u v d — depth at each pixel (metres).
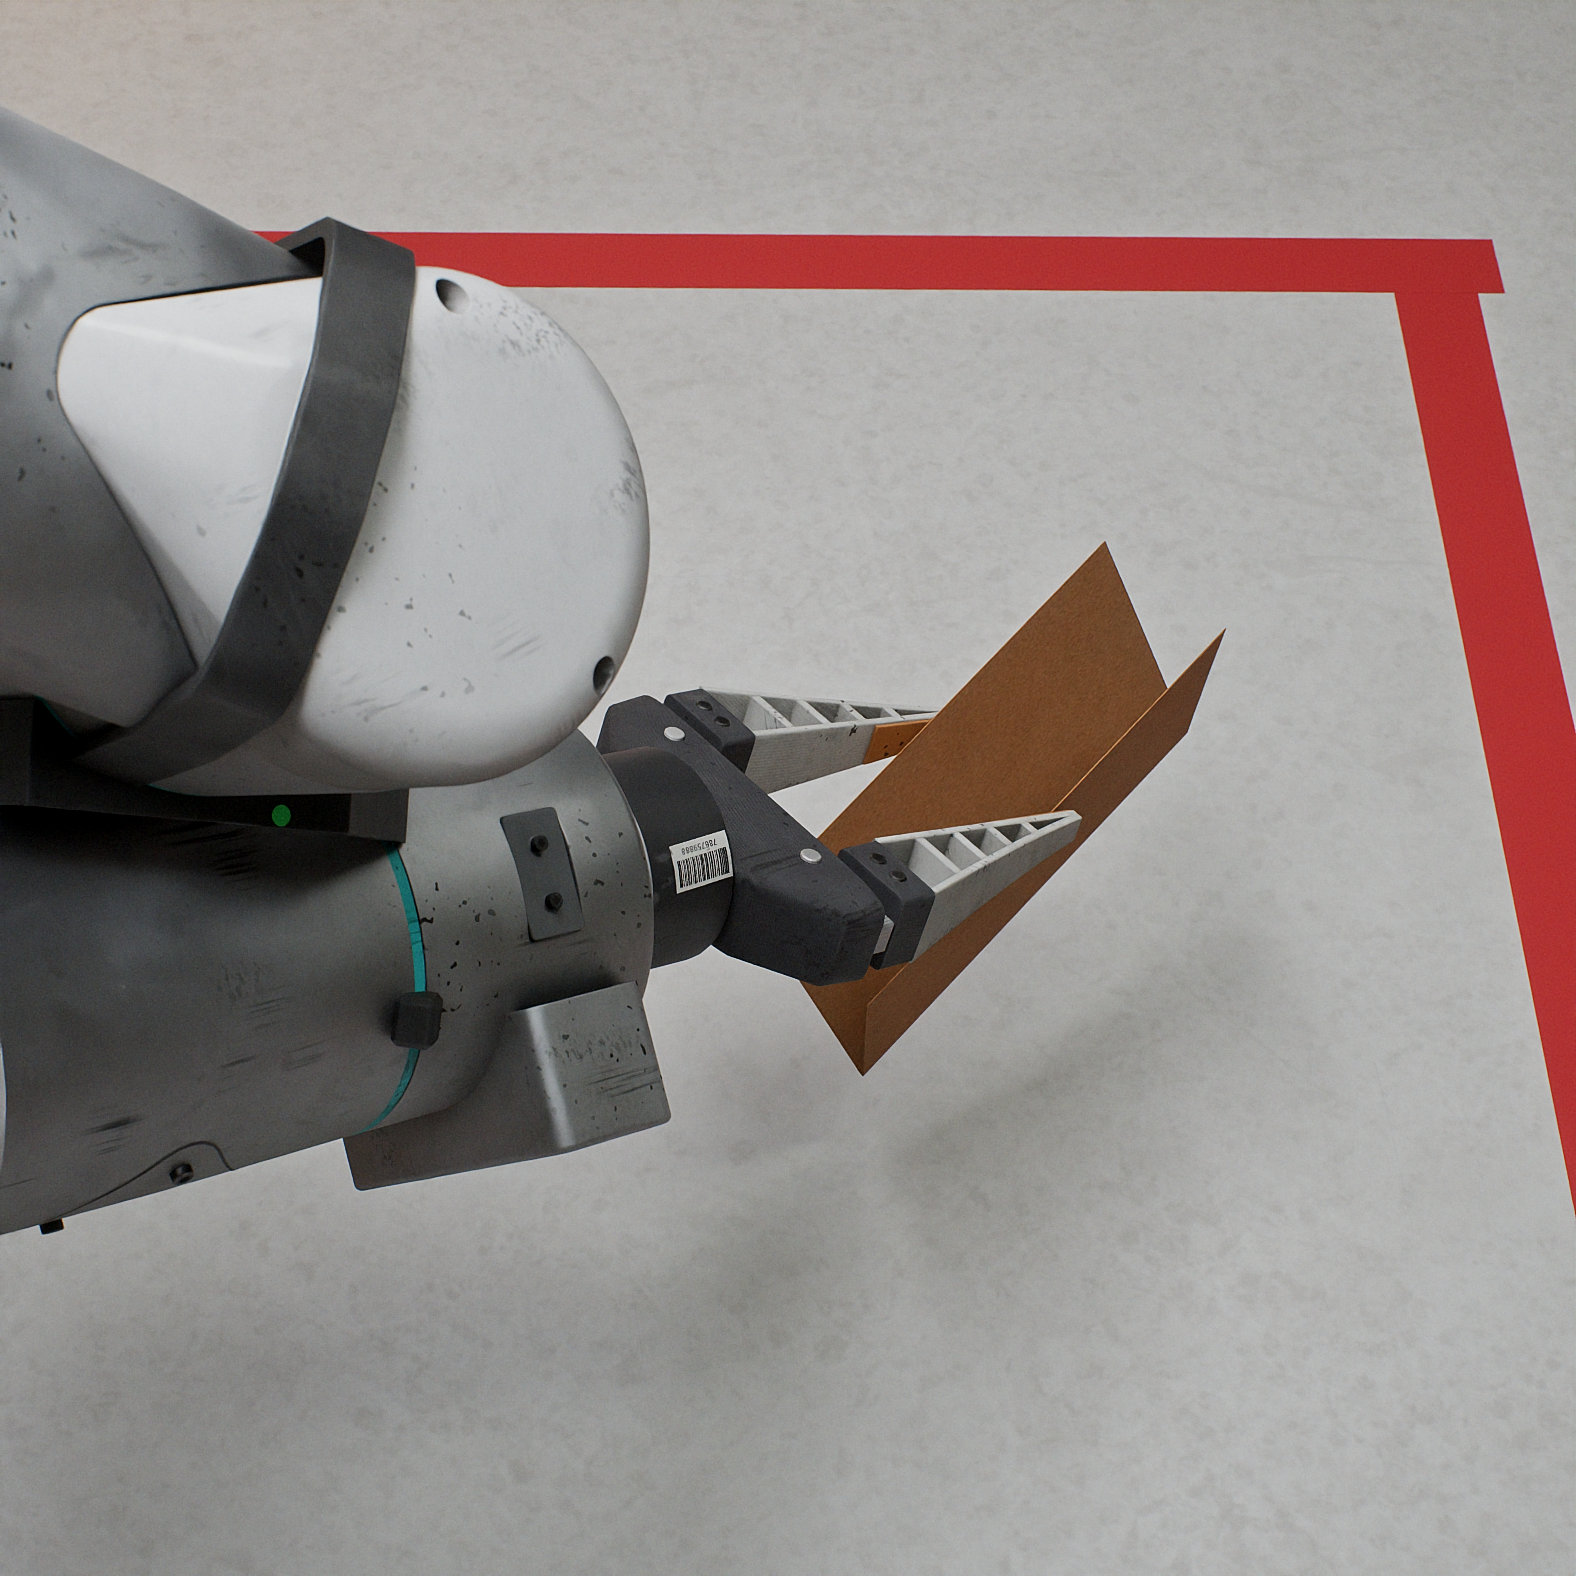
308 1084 0.722
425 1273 0.985
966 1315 0.978
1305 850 1.102
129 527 0.570
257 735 0.602
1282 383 1.259
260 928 0.706
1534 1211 1.006
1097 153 1.352
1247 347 1.273
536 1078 0.752
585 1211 1.000
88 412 0.559
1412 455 1.233
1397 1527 0.933
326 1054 0.721
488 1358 0.965
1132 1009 1.056
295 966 0.711
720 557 1.191
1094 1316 0.978
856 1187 1.008
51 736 0.645
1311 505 1.214
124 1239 0.991
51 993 0.672
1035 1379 0.964
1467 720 1.143
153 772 0.638
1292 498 1.216
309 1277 0.983
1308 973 1.067
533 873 0.757
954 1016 1.053
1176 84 1.385
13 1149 0.672
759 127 1.360
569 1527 0.929
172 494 0.566
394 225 1.314
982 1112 1.027
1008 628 1.169
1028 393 1.253
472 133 1.354
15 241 0.553
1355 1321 0.979
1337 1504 0.938
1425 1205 1.007
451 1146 0.782
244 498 0.569
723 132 1.358
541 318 0.616
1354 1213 1.004
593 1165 1.012
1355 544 1.201
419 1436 0.948
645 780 0.818
